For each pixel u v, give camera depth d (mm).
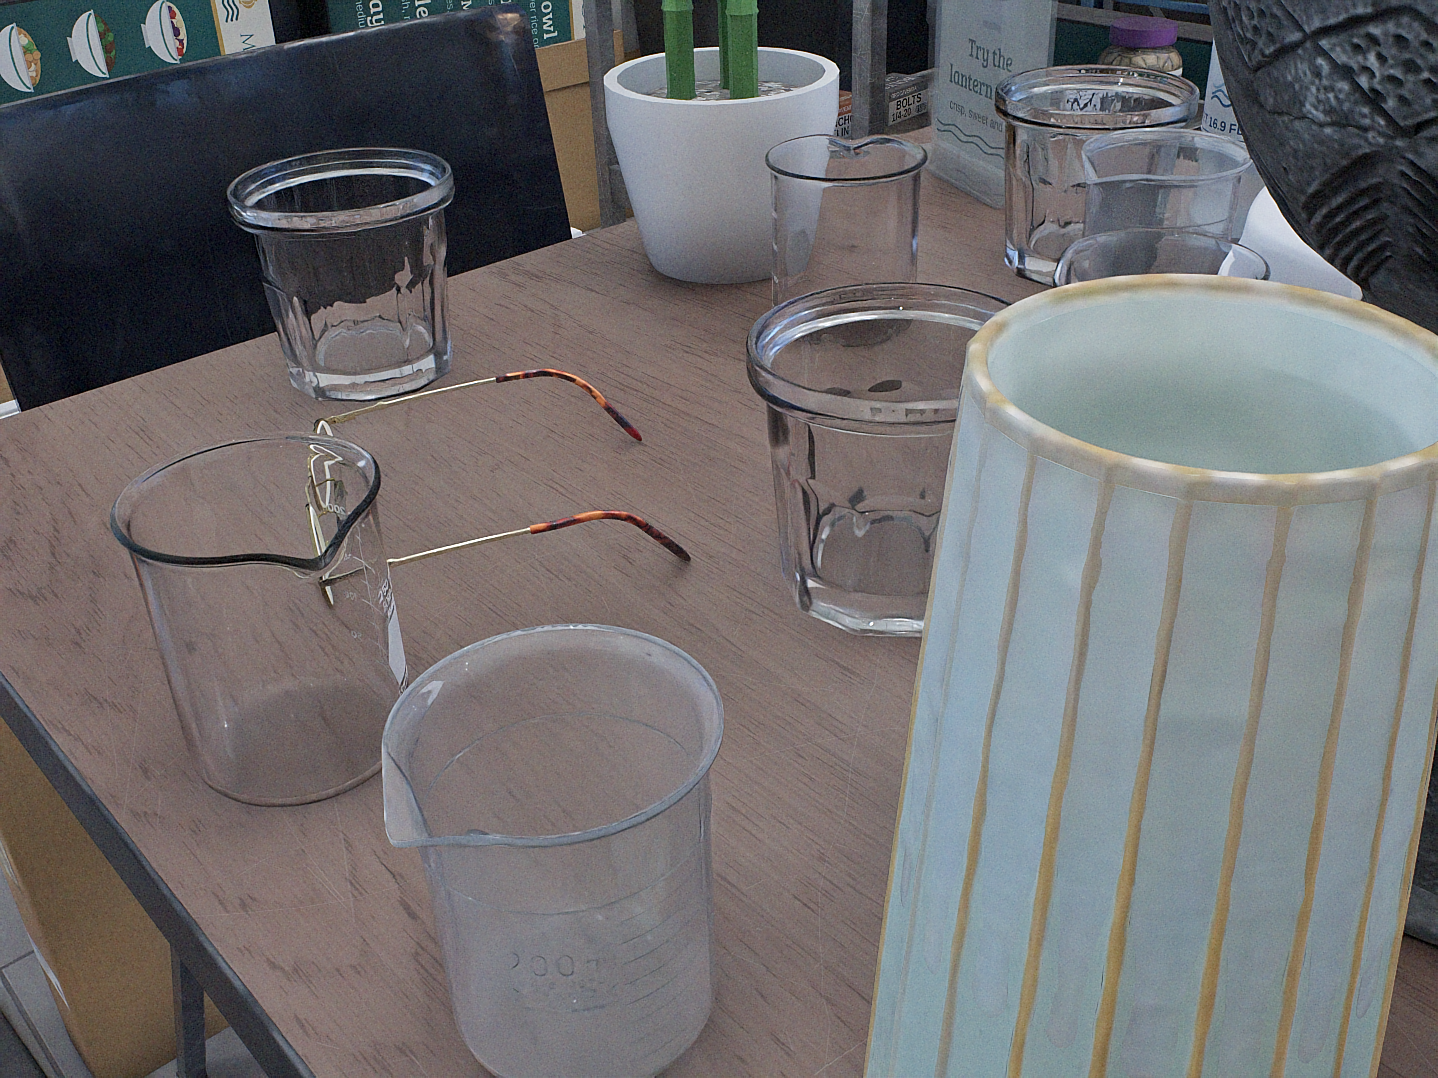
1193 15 2770
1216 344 224
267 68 917
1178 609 177
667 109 711
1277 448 229
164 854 410
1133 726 187
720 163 720
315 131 946
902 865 241
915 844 232
